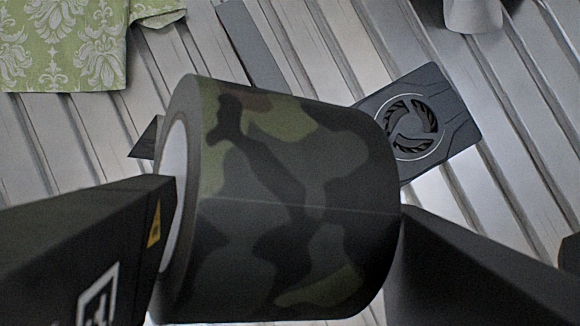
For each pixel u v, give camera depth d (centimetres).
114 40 35.5
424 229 7.6
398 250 8.8
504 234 37.1
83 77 37.1
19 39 37.6
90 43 36.6
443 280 6.6
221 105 7.9
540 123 38.7
